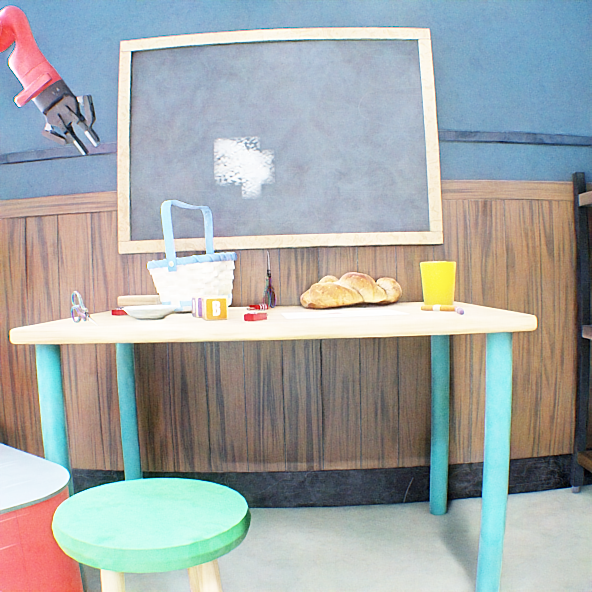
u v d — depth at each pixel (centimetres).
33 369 151.4
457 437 149.7
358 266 148.7
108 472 151.6
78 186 149.7
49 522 77.8
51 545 77.7
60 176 149.7
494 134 146.5
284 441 150.9
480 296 148.3
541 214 147.2
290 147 147.1
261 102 146.8
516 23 145.7
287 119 146.8
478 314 97.1
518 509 139.0
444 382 139.4
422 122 146.2
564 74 145.9
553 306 148.0
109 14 147.8
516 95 146.5
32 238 150.1
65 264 150.2
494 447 94.9
